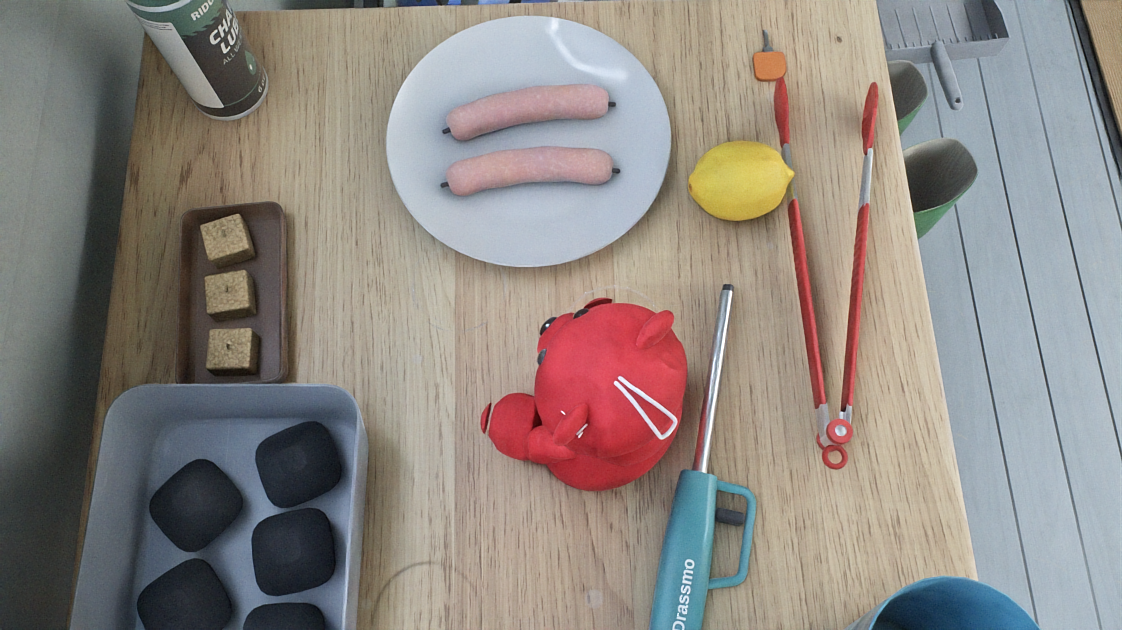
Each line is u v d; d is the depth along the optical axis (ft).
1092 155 5.023
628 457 1.729
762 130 2.231
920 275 2.110
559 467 1.827
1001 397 4.584
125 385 2.024
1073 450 4.498
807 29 2.325
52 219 2.103
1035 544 4.353
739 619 1.865
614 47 2.235
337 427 1.984
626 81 2.220
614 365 1.523
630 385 1.507
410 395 2.017
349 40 2.315
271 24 2.330
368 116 2.244
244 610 1.862
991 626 1.594
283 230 2.083
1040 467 4.471
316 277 2.107
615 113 2.217
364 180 2.188
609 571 1.896
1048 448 4.501
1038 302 4.747
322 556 1.824
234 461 1.960
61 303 2.114
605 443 1.551
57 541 2.044
